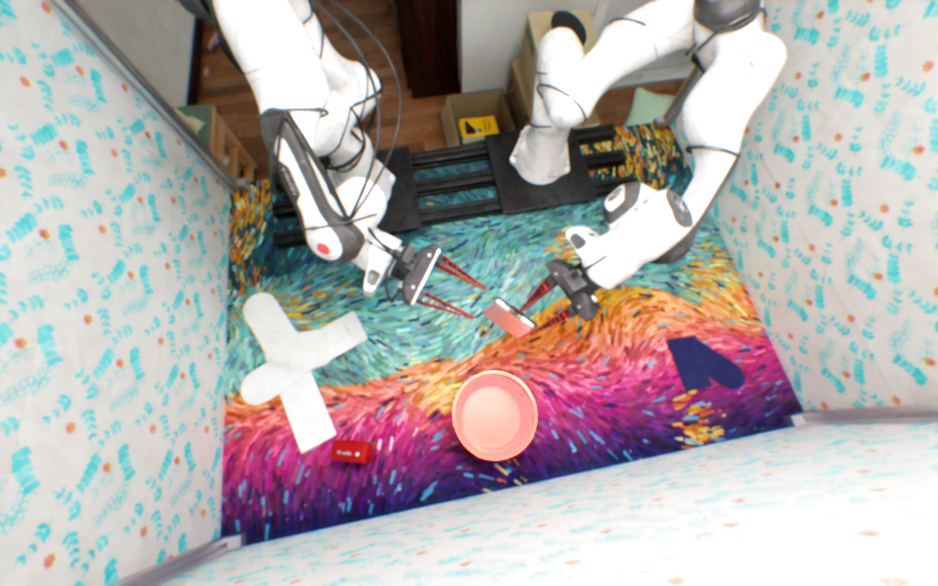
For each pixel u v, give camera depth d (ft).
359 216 2.247
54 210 2.144
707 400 3.445
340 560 2.015
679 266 3.900
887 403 2.741
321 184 2.050
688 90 4.023
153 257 2.838
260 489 3.156
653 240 2.098
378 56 8.263
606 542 1.485
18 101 2.050
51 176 2.161
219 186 3.937
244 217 4.037
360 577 1.671
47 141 2.173
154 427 2.577
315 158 1.948
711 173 2.407
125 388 2.404
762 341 3.639
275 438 3.292
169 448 2.675
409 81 7.458
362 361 3.529
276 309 3.684
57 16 2.379
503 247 3.951
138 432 2.443
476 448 2.998
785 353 3.506
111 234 2.500
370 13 8.726
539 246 3.960
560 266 2.513
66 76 2.369
